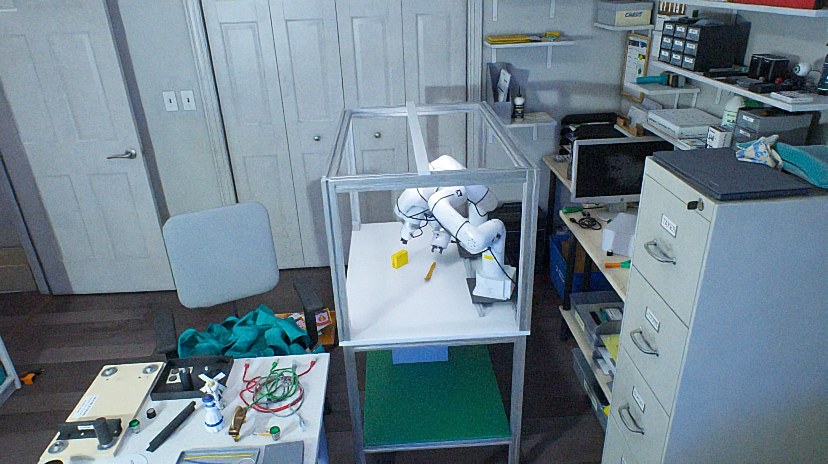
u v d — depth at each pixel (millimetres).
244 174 3524
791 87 1770
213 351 2148
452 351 2576
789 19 1962
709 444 1609
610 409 2024
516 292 2066
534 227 1726
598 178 2564
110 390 1692
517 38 3023
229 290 2354
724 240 1325
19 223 3438
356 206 2668
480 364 2483
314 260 3807
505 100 3144
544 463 2257
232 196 3541
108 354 3038
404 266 2337
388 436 2120
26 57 2999
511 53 3263
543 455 2294
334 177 1656
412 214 2217
